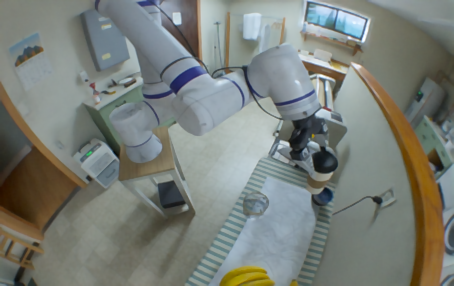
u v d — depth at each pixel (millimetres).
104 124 1270
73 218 1209
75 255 934
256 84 325
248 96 355
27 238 722
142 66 554
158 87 637
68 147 1193
